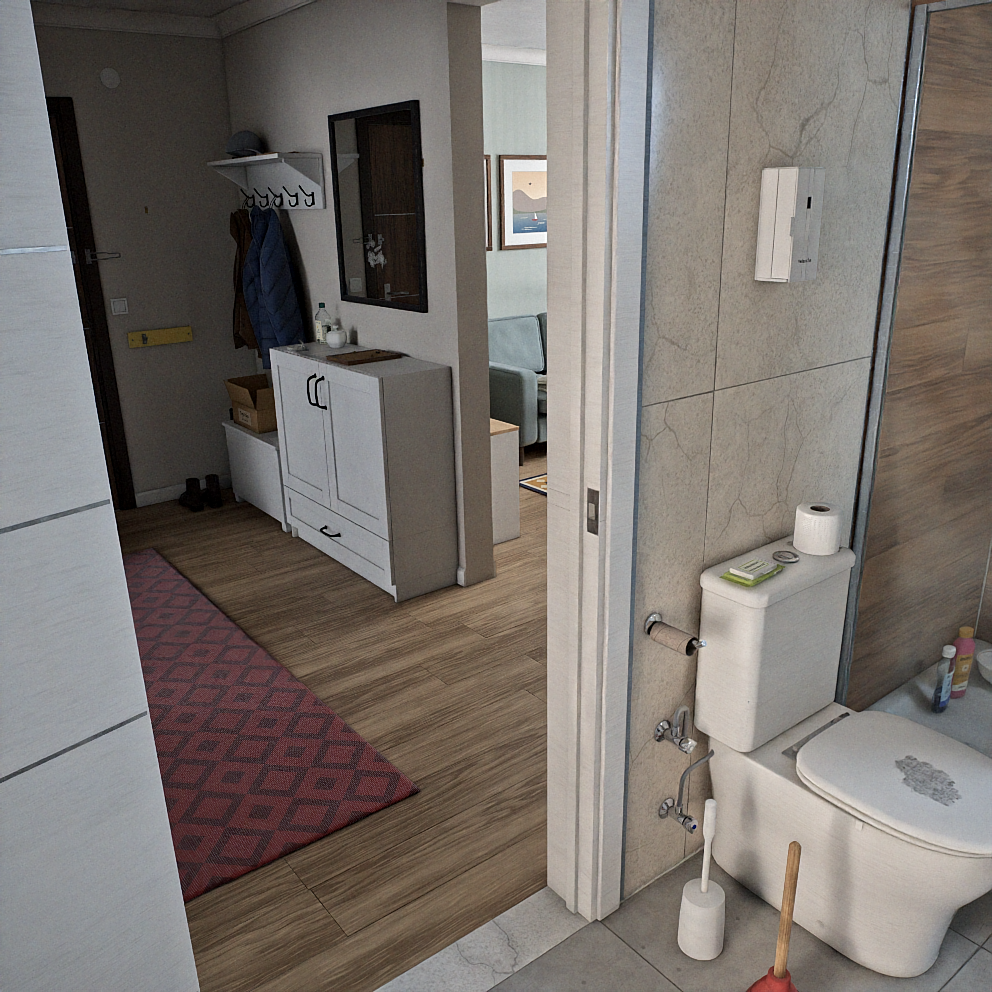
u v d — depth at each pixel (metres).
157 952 1.265
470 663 3.184
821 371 2.047
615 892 2.044
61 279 0.979
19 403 0.972
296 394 3.988
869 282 2.079
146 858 1.219
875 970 1.879
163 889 1.252
